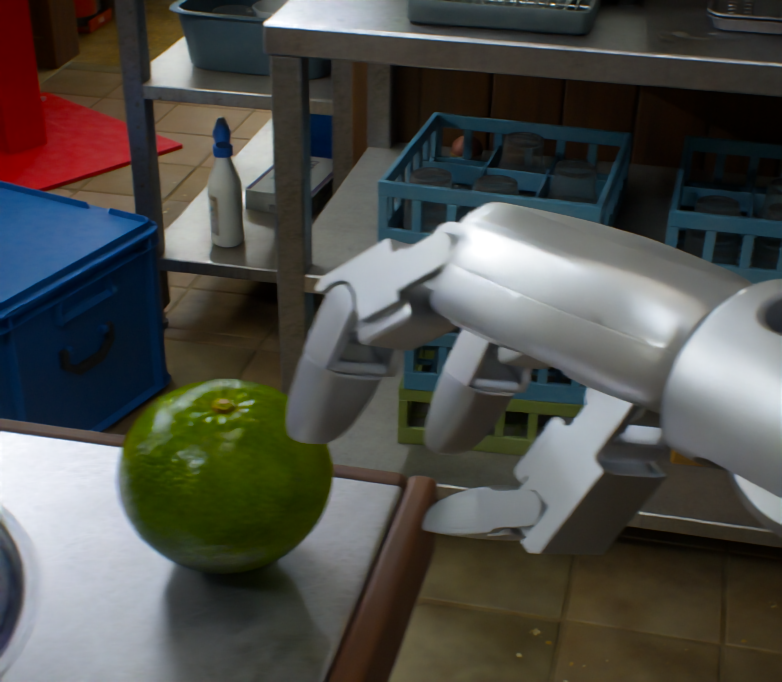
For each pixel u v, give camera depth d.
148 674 0.443
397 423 1.936
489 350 0.444
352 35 1.486
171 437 0.452
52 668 0.445
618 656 1.713
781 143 1.962
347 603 0.475
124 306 2.113
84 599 0.475
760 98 1.931
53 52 3.704
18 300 1.888
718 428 0.314
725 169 2.000
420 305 0.395
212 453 0.447
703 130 1.975
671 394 0.325
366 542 0.506
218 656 0.451
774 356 0.307
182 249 2.387
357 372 0.418
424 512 0.527
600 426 0.362
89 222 2.122
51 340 1.978
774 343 0.310
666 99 1.962
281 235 1.649
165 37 4.008
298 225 1.636
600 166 2.003
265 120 3.403
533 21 1.474
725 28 1.495
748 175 1.860
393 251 0.395
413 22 1.511
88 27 4.045
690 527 1.753
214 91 2.162
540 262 0.349
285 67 1.529
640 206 1.875
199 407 0.460
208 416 0.457
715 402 0.314
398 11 1.550
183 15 2.192
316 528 0.513
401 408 1.858
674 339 0.332
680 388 0.323
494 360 0.465
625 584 1.837
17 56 3.054
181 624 0.464
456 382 0.452
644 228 1.811
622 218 1.838
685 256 0.380
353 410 0.424
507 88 2.005
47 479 0.538
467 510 0.399
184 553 0.457
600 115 1.996
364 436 1.905
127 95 2.198
